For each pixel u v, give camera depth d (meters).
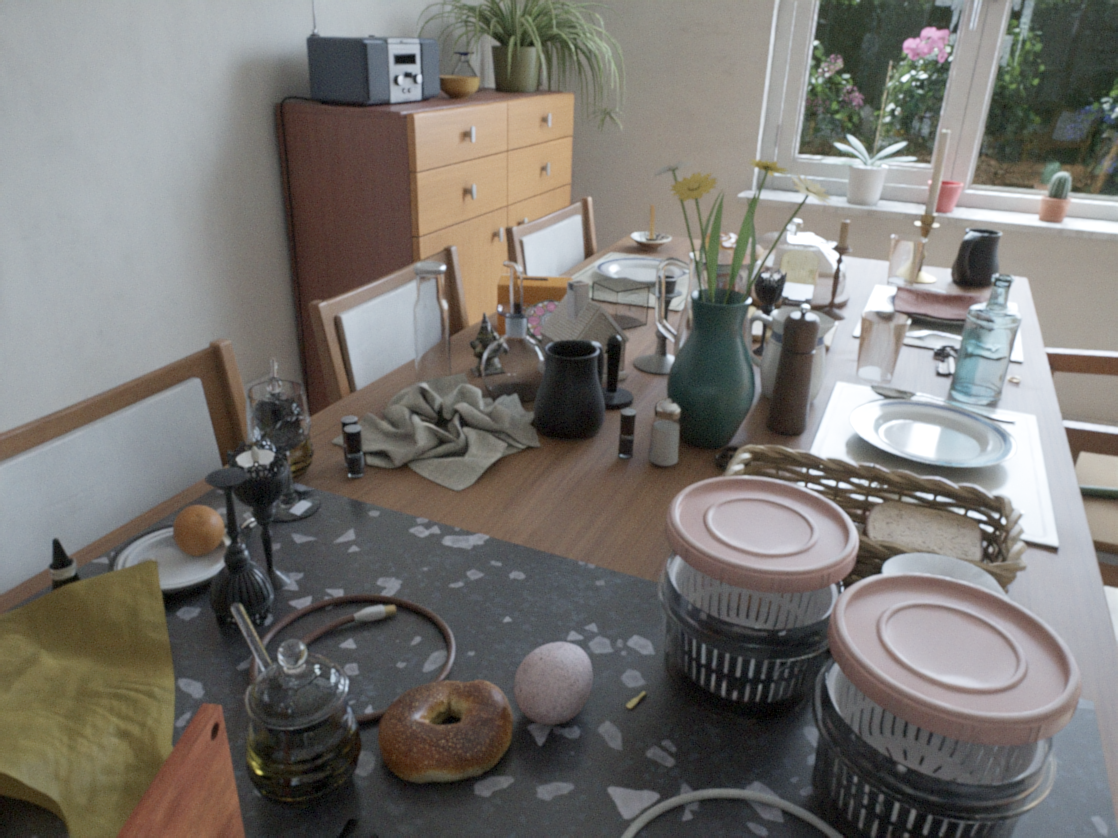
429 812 0.595
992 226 2.806
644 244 2.140
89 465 0.981
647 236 2.208
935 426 1.187
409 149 2.138
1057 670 0.528
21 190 1.687
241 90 2.156
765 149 3.199
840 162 2.964
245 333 2.336
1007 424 1.216
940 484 0.904
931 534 0.848
